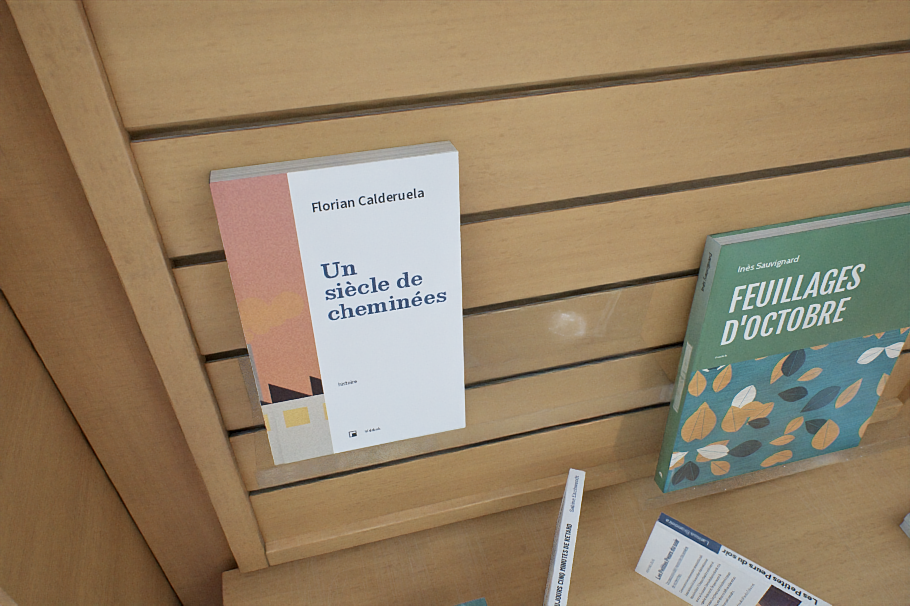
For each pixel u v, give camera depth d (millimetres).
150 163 409
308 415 512
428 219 452
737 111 496
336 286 461
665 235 564
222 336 514
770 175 567
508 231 517
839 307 638
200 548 732
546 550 778
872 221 588
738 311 607
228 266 435
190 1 355
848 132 539
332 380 501
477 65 420
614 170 504
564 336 618
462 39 407
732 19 444
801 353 661
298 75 396
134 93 379
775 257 582
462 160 464
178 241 449
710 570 683
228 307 497
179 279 470
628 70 450
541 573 758
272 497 669
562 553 661
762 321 622
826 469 859
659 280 621
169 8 355
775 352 650
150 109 387
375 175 428
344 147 434
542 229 525
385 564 763
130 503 651
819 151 545
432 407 538
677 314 640
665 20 433
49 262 458
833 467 861
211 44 372
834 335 659
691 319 620
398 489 718
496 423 683
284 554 724
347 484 688
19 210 428
